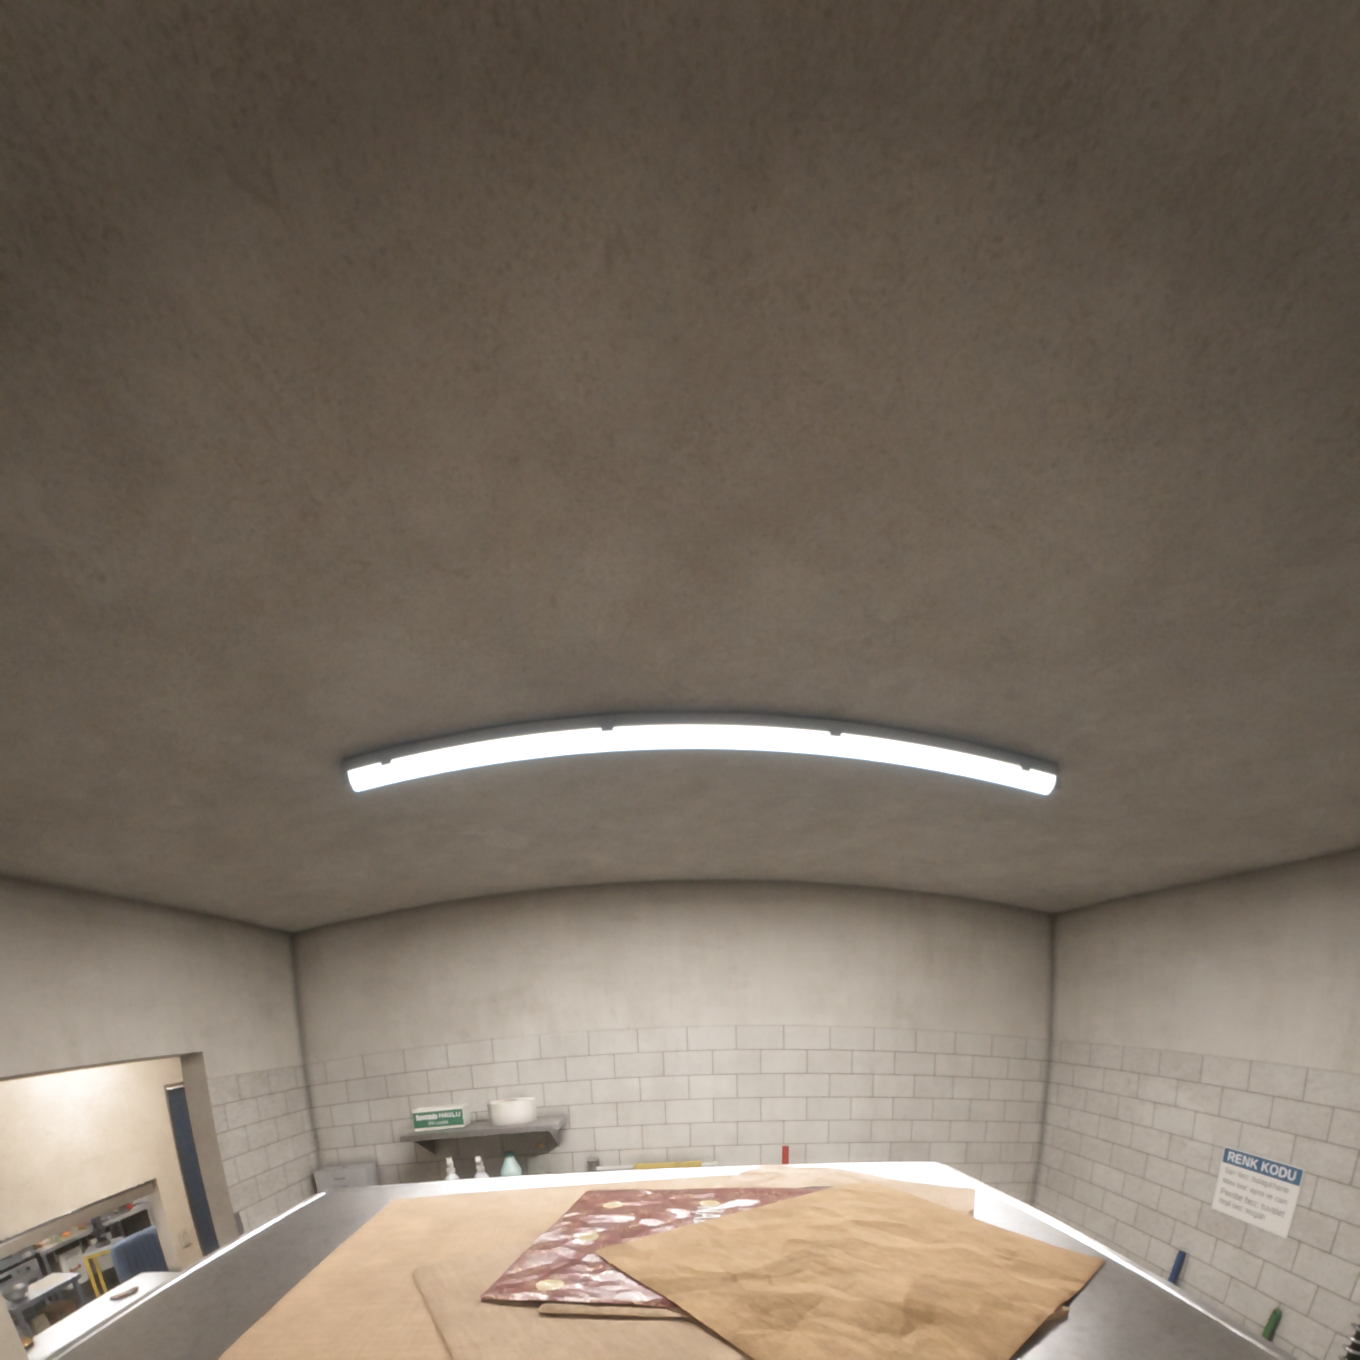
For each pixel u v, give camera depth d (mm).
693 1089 2224
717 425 231
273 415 173
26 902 768
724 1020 2129
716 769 1008
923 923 1968
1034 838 1164
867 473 263
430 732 755
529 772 980
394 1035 2135
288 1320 258
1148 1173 1608
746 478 284
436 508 297
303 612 394
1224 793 647
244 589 331
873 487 277
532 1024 2133
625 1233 349
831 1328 227
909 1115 2250
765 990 2086
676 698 724
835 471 266
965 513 285
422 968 2044
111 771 554
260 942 1762
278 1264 347
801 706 731
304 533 287
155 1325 257
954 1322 223
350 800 956
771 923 1993
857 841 1423
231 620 368
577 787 1081
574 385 194
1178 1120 1434
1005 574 350
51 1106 1687
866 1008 2101
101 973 1045
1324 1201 896
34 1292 2492
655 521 342
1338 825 584
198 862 1029
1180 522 220
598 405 212
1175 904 1251
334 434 201
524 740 790
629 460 266
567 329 154
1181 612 316
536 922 1993
